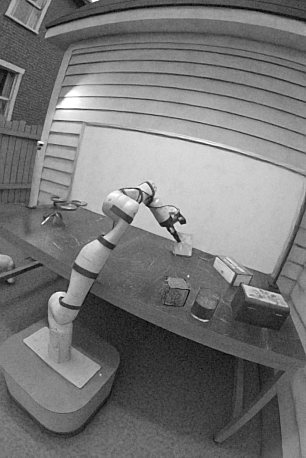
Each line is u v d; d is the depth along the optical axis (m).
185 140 1.336
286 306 0.648
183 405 0.918
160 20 1.162
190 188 1.377
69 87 1.745
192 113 1.384
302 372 0.746
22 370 0.642
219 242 1.361
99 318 1.501
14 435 0.536
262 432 0.729
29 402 0.586
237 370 0.985
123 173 1.548
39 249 0.853
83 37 1.545
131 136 1.476
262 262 1.264
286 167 1.106
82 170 1.682
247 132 1.260
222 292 0.889
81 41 1.597
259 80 1.151
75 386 0.660
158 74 1.421
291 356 0.521
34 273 1.797
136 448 0.641
